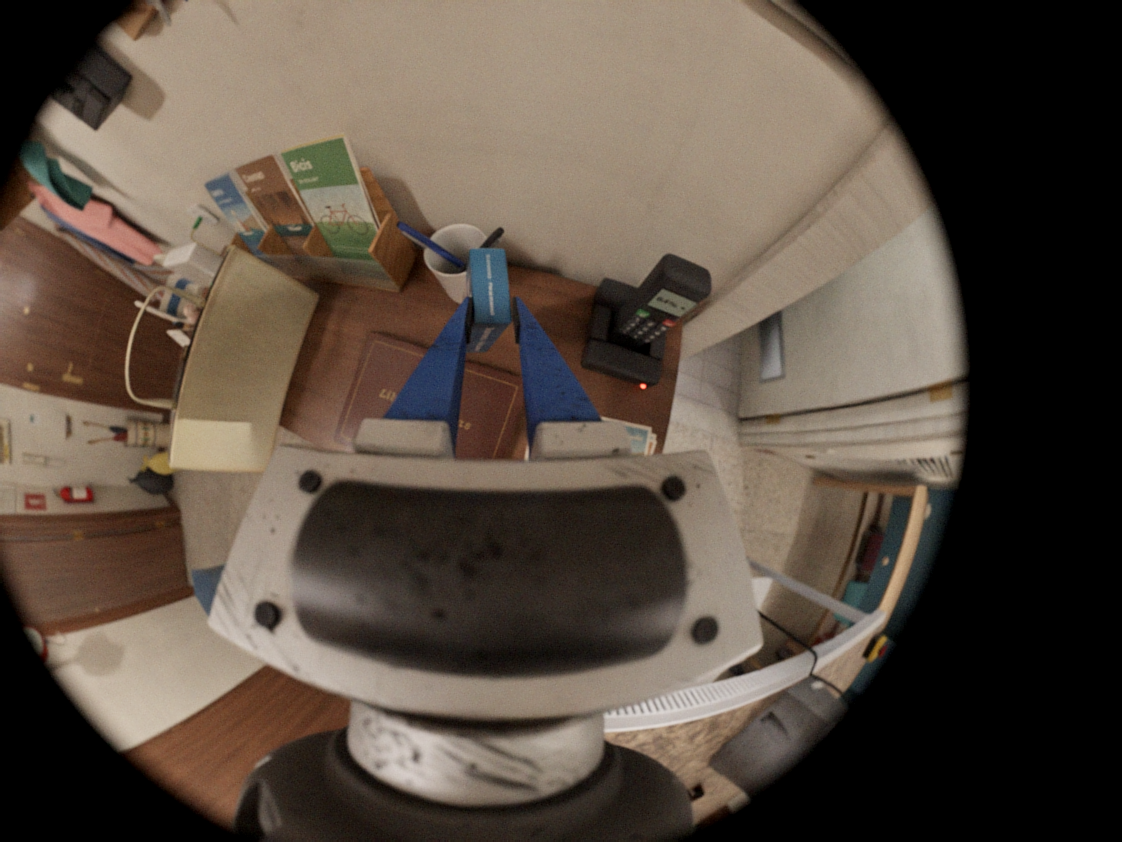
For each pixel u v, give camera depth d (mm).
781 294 162
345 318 387
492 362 339
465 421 314
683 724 103
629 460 57
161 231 471
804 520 688
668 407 292
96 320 759
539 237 299
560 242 294
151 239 507
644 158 144
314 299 391
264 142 200
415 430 78
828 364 401
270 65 98
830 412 389
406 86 138
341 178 228
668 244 219
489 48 97
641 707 146
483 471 59
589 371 317
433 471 60
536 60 99
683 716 111
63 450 515
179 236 505
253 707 422
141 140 120
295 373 388
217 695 364
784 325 643
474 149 198
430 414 87
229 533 1265
